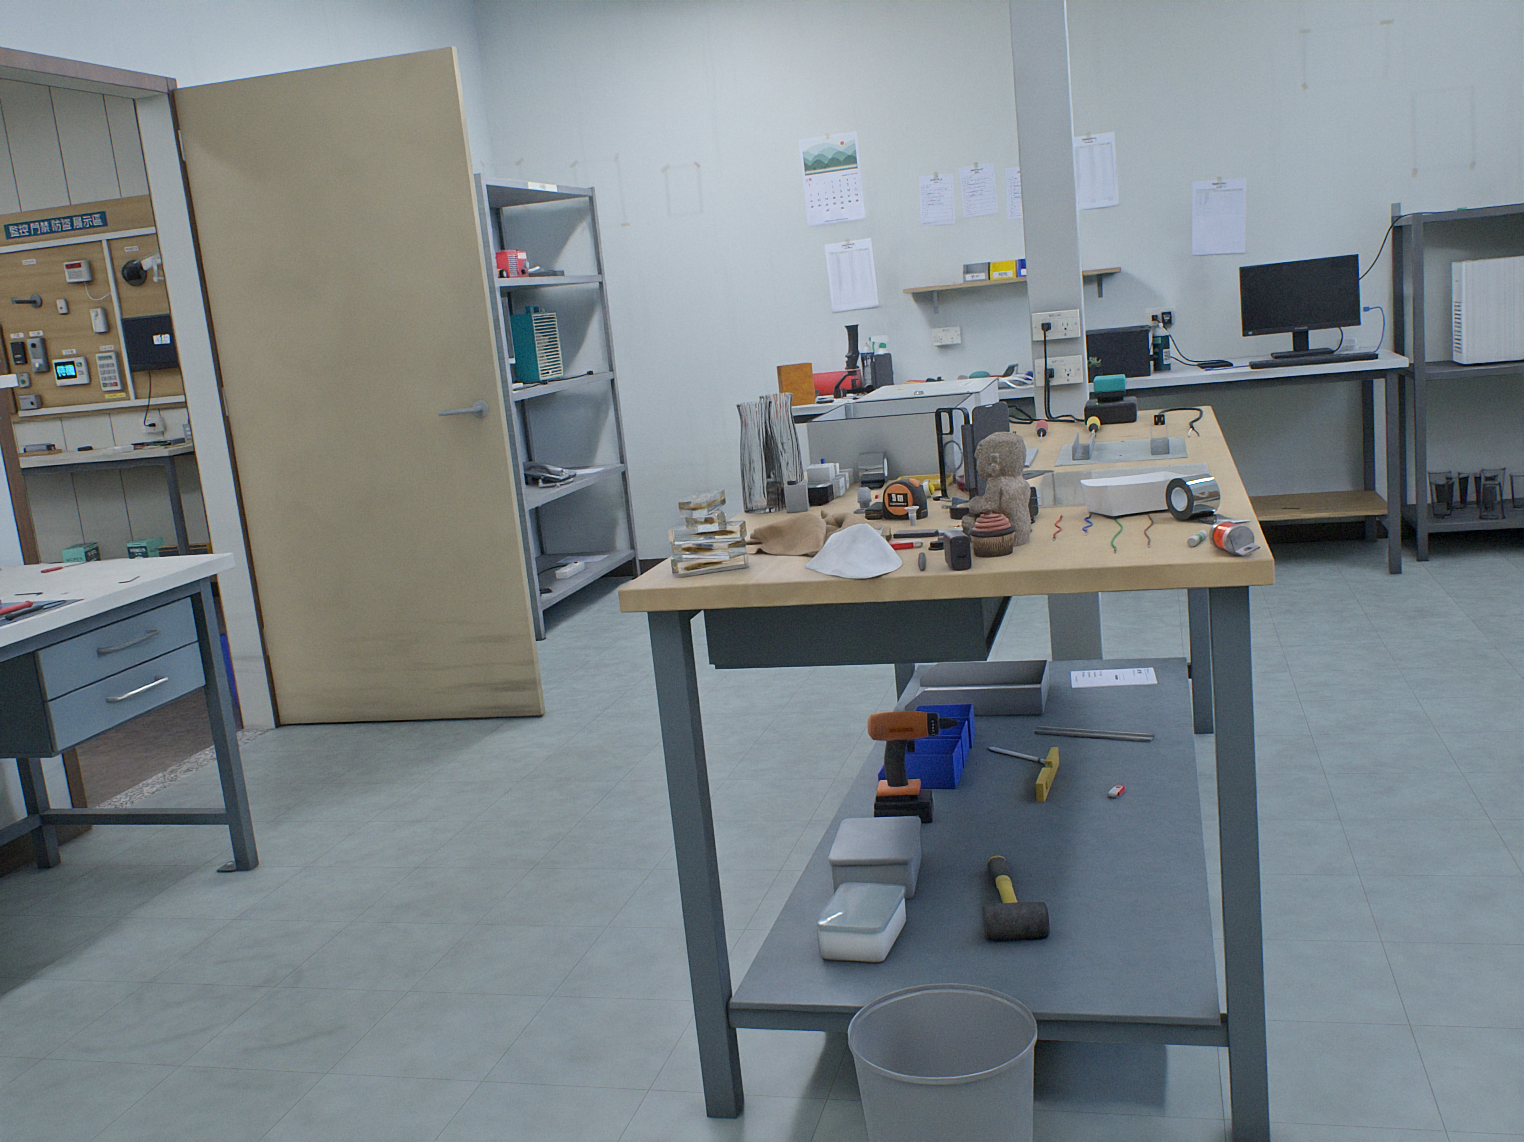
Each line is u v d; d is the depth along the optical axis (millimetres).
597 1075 2444
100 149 7228
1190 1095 2209
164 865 3667
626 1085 2403
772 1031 2530
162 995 2922
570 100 6567
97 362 7424
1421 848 3002
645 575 2192
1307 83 5788
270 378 4630
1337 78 5757
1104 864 2594
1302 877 2924
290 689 4848
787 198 6409
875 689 4593
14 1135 2444
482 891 3287
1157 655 4650
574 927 3043
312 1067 2570
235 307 4606
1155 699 3525
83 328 7432
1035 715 3496
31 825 3669
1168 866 2558
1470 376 5405
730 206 6481
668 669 2141
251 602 4790
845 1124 2226
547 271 6240
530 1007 2710
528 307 6400
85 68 4135
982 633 2179
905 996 2043
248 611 4801
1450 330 5841
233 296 4600
